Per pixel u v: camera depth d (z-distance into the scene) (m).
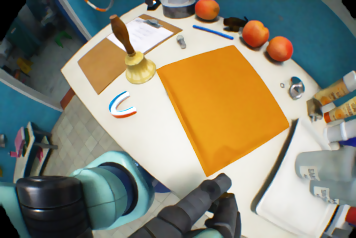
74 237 0.079
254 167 0.223
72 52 1.514
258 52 0.301
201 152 0.228
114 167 0.278
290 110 0.253
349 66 0.129
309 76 0.283
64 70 0.308
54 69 1.448
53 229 0.059
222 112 0.242
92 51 0.316
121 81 0.280
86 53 0.316
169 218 0.053
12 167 0.546
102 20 0.853
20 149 0.568
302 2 0.128
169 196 0.972
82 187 0.154
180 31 0.322
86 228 0.110
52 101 1.080
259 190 0.210
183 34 0.319
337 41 0.122
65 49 1.578
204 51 0.298
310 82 0.277
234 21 0.283
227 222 0.056
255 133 0.230
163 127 0.248
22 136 0.594
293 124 0.243
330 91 0.192
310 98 0.262
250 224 0.191
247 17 0.296
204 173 0.224
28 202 0.050
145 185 0.303
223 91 0.255
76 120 1.169
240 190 0.212
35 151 0.958
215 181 0.088
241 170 0.223
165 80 0.268
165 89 0.265
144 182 0.310
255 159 0.227
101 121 0.254
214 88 0.257
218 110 0.243
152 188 0.333
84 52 0.323
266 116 0.238
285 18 0.211
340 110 0.177
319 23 0.136
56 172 1.004
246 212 0.199
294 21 0.197
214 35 0.317
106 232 0.852
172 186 0.218
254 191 0.210
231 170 0.223
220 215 0.064
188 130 0.241
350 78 0.113
